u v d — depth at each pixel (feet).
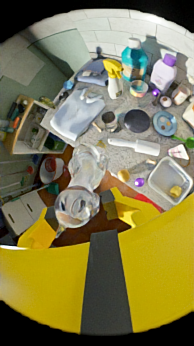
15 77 1.114
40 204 5.346
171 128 1.236
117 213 0.229
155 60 0.725
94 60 1.164
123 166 1.502
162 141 1.327
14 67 0.797
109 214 0.225
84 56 1.252
